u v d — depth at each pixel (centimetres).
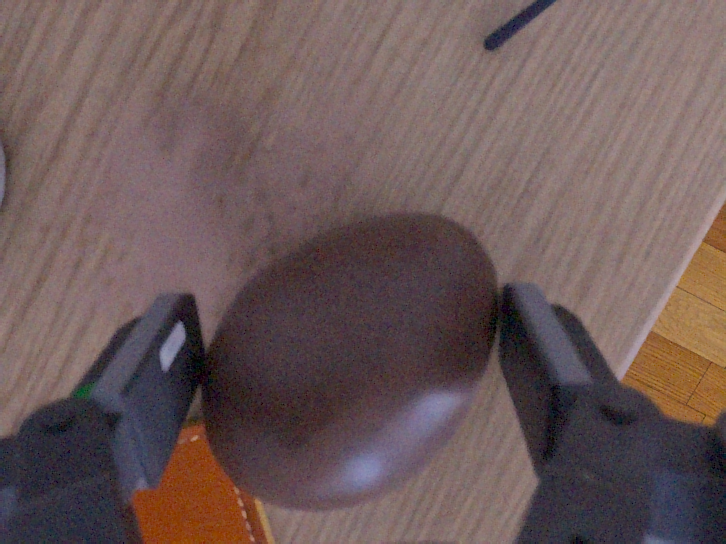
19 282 16.4
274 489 11.1
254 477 11.1
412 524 16.8
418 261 11.2
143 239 16.0
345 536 16.9
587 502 6.2
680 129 15.1
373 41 15.1
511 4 14.9
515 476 16.5
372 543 16.9
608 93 15.0
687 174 15.2
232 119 15.5
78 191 16.0
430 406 10.8
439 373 10.8
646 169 15.2
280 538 17.0
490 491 16.5
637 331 15.8
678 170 15.2
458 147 15.4
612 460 7.4
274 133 15.5
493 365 16.1
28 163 16.0
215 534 16.5
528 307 11.1
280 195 15.7
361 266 11.1
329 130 15.4
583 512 6.1
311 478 10.7
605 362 10.0
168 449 10.7
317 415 10.2
